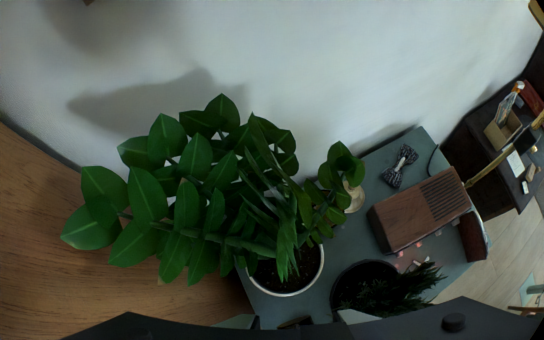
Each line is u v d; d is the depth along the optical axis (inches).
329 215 11.96
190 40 7.76
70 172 9.00
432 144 22.45
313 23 9.05
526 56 23.75
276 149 10.45
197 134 7.68
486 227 41.58
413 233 16.51
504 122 27.62
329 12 8.75
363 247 20.14
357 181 9.53
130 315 2.03
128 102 8.75
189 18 6.99
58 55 5.47
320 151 19.93
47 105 6.62
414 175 21.66
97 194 5.53
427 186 17.70
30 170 6.38
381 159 23.13
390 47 11.92
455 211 16.18
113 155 10.74
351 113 16.69
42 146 7.84
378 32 10.61
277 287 16.66
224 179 10.10
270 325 18.81
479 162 32.20
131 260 6.28
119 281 9.04
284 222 5.35
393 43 11.69
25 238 5.02
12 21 3.22
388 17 9.82
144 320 1.97
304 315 18.67
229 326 3.11
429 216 16.69
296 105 13.55
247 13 7.69
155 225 7.57
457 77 18.70
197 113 8.14
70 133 8.31
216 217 9.99
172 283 13.34
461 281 38.64
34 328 3.42
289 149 9.86
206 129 9.03
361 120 18.21
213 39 8.13
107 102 8.21
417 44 12.38
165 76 8.61
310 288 19.63
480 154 31.32
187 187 8.16
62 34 4.99
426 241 18.82
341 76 12.78
